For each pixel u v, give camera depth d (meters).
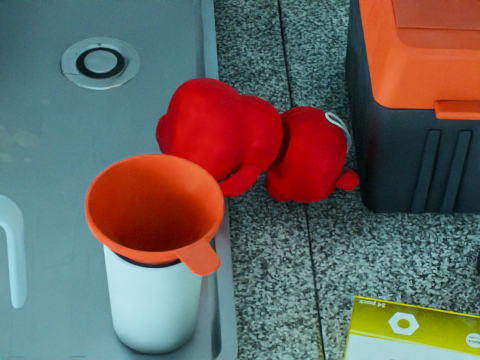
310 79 1.195
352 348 0.935
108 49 1.204
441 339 0.943
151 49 1.208
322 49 1.227
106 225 0.895
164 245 0.928
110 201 0.906
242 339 0.976
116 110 1.145
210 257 0.849
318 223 1.065
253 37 1.235
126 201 0.916
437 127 0.997
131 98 1.158
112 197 0.908
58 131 1.123
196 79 1.029
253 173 1.006
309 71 1.203
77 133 1.122
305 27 1.250
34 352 0.952
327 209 1.077
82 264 1.015
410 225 1.068
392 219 1.072
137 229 0.923
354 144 1.125
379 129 1.002
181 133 0.994
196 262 0.845
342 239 1.053
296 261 1.034
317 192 1.029
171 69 1.189
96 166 1.094
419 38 0.965
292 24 1.252
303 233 1.056
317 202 1.082
